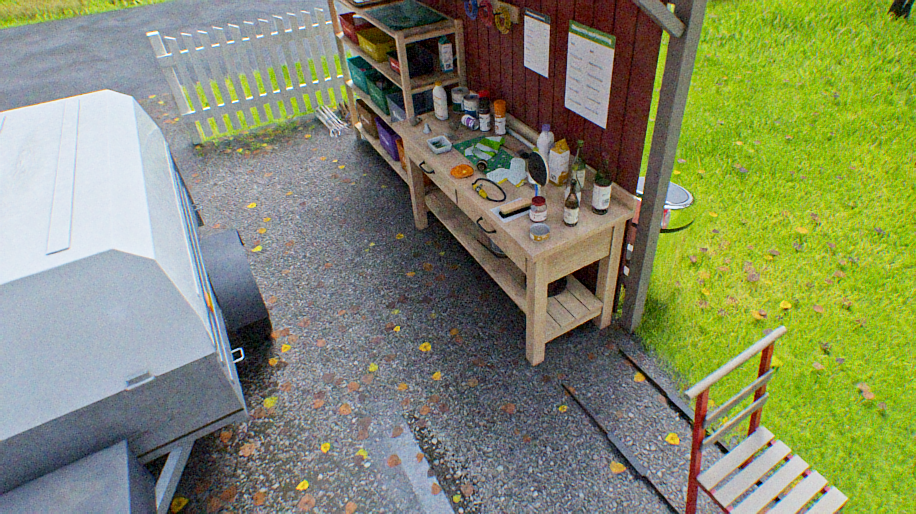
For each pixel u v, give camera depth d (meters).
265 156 4.604
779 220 3.525
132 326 1.674
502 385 2.623
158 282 1.685
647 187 2.320
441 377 2.677
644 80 2.090
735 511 1.801
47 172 2.001
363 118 4.491
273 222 3.814
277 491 2.250
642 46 2.038
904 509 2.066
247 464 2.353
